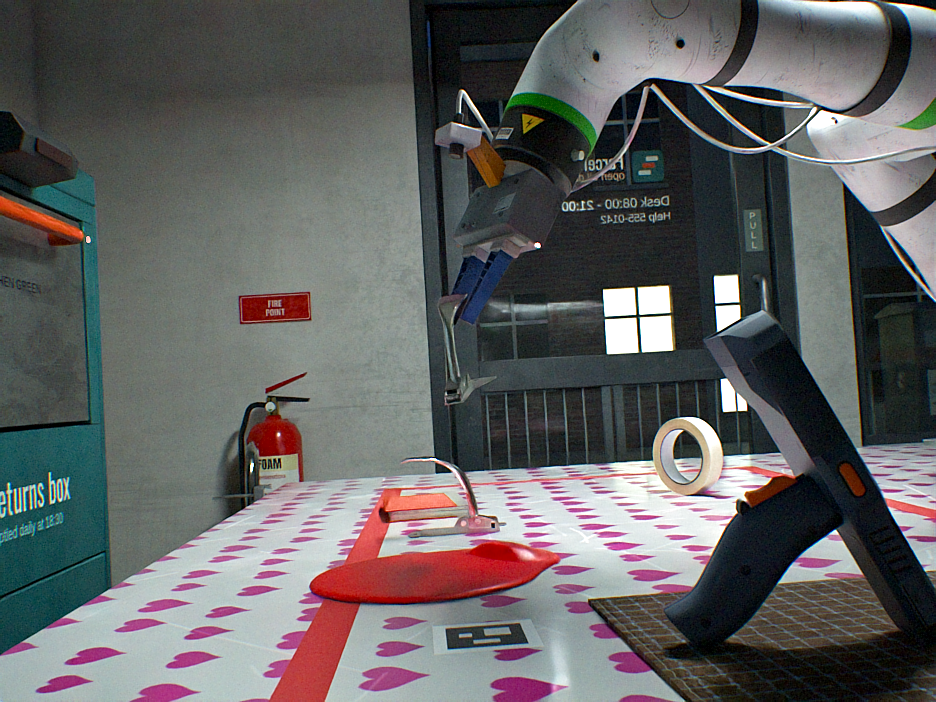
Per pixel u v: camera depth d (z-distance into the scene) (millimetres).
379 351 2553
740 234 2625
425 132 2598
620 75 896
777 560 538
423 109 2600
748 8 864
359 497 1516
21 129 1142
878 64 921
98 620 736
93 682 568
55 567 1308
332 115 2579
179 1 2591
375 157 2574
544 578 798
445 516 1209
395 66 2585
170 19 2589
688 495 1299
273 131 2577
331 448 2542
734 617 539
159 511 2534
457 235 986
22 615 1207
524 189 902
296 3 2592
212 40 2587
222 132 2576
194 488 2537
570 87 941
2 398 1188
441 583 778
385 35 2588
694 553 871
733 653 538
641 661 547
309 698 514
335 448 2542
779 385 520
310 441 2542
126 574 2527
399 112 2580
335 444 2542
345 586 789
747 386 538
